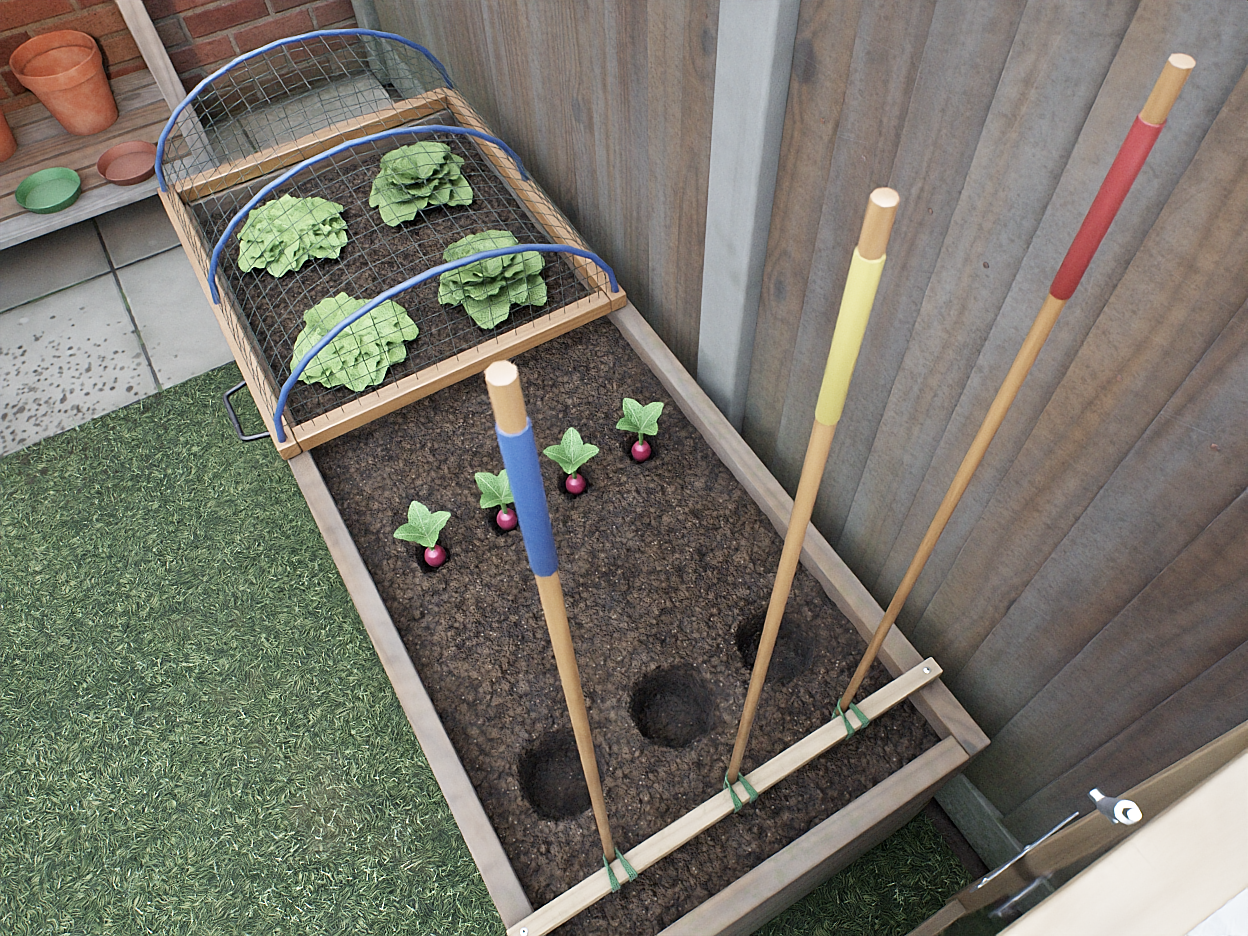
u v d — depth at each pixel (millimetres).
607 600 1313
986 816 1401
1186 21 614
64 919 1465
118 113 2258
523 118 1850
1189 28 615
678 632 1281
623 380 1531
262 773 1587
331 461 1457
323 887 1484
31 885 1494
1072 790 1165
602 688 1240
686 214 1395
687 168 1325
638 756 1191
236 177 1754
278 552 1828
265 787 1574
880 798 1116
